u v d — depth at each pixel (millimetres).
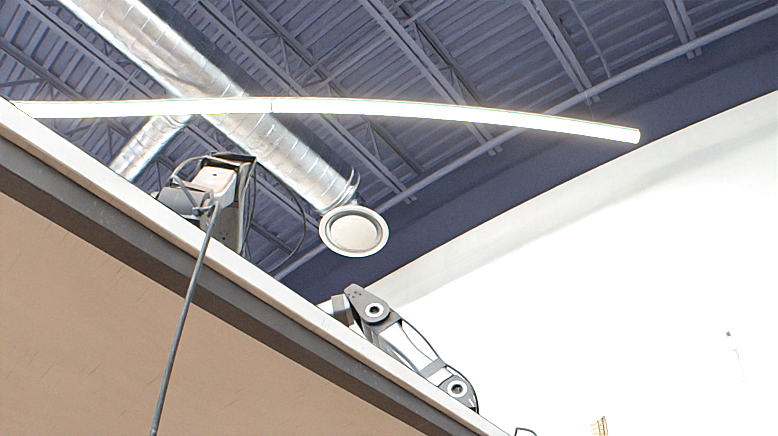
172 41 2849
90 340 604
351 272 5767
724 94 4007
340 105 3164
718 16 4326
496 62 4713
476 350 4354
